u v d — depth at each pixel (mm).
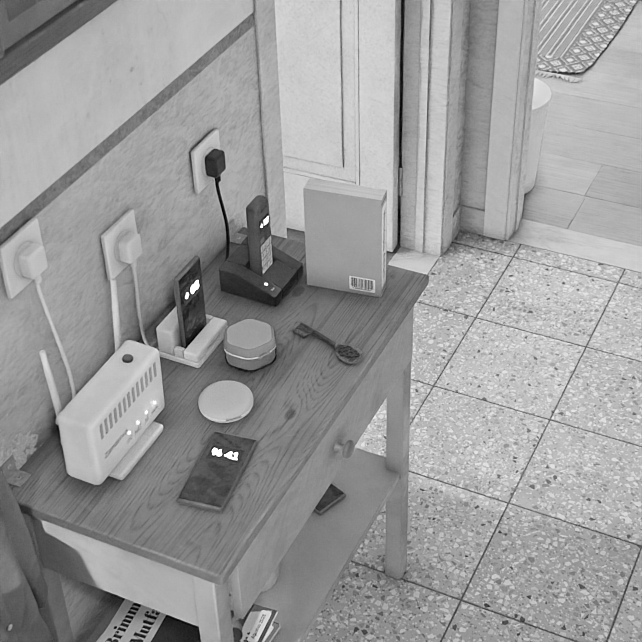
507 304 3443
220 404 1966
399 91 3345
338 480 2506
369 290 2199
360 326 2143
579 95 4319
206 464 1883
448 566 2742
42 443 1952
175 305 2200
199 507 1826
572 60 4493
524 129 3494
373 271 2171
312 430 1949
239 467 1877
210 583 1779
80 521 1817
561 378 3204
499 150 3499
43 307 1812
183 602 1846
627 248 3627
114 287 1850
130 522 1812
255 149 2360
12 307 1788
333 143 3488
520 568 2733
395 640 2596
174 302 2206
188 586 1815
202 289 2072
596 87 4358
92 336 2003
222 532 1793
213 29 2103
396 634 2608
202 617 1839
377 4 3178
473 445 3026
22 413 1881
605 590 2684
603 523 2827
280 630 2230
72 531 1865
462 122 3489
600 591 2682
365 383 2104
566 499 2885
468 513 2859
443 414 3111
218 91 2173
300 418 1970
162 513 1824
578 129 4146
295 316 2168
